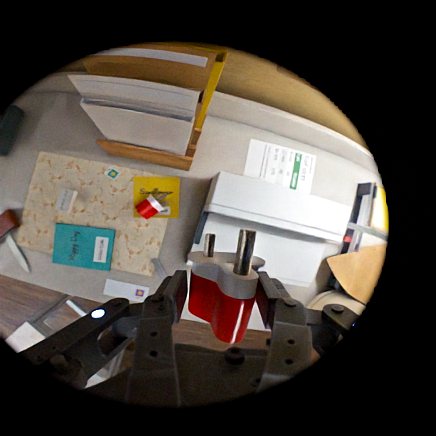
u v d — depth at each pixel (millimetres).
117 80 182
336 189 457
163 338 57
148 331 60
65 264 443
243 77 316
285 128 407
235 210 366
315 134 391
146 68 199
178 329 1418
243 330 99
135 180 441
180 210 452
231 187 359
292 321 64
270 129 430
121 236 451
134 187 442
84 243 441
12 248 442
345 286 410
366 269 472
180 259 459
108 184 443
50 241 448
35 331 540
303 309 70
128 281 460
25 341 542
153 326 63
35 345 57
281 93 330
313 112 355
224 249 414
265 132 444
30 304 1381
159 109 232
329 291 450
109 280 458
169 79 215
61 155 436
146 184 443
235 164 448
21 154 434
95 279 458
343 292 447
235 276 96
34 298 1378
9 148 422
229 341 99
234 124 441
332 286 468
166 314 77
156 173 444
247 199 361
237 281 94
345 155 432
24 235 446
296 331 53
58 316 1392
